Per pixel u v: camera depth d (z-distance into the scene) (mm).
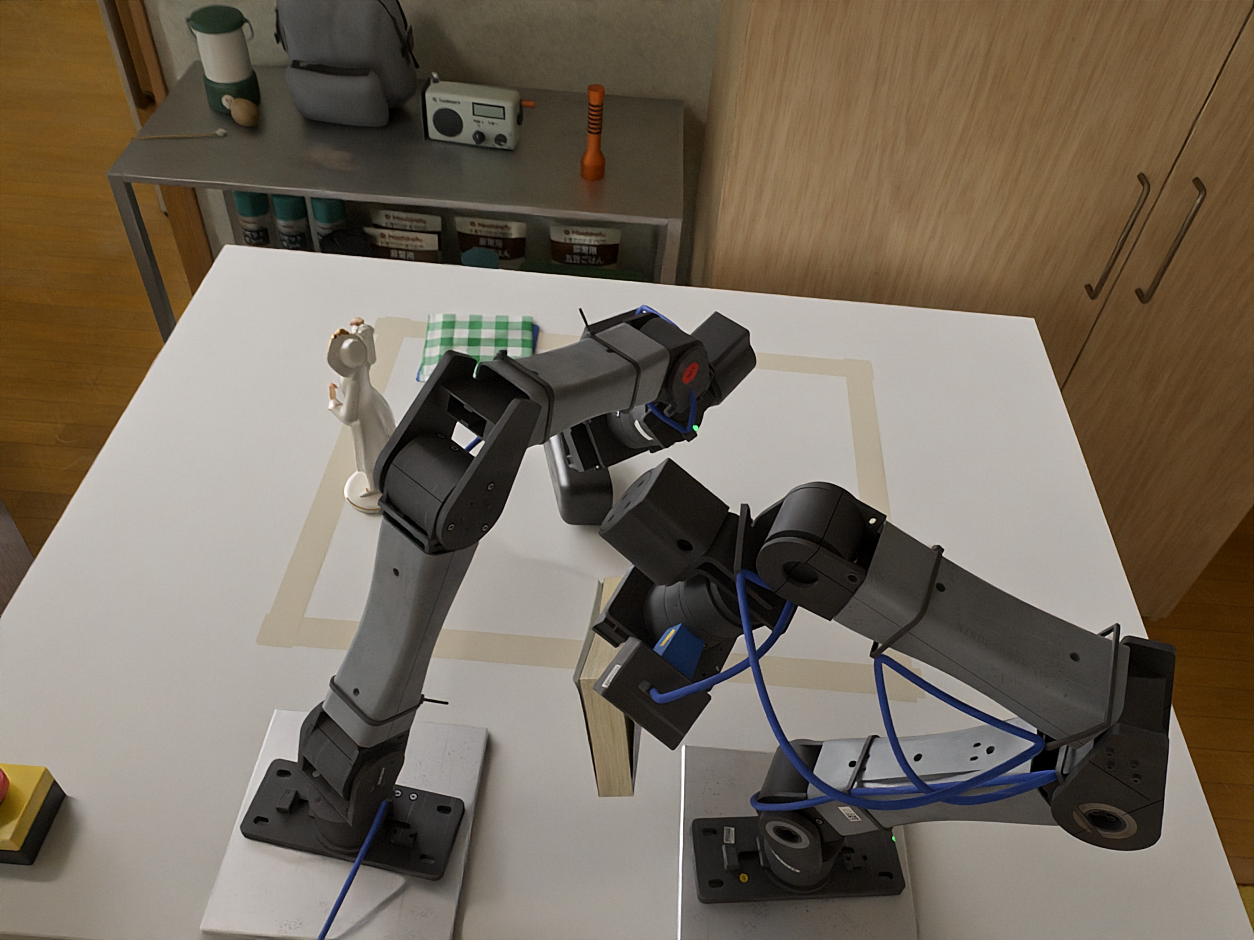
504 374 739
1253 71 1372
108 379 2623
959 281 1635
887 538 632
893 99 1420
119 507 1179
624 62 1951
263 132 1795
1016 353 1496
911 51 1371
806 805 788
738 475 1283
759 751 1003
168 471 1222
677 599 718
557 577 1151
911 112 1433
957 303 1666
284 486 1218
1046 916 920
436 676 1050
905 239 1583
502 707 1031
